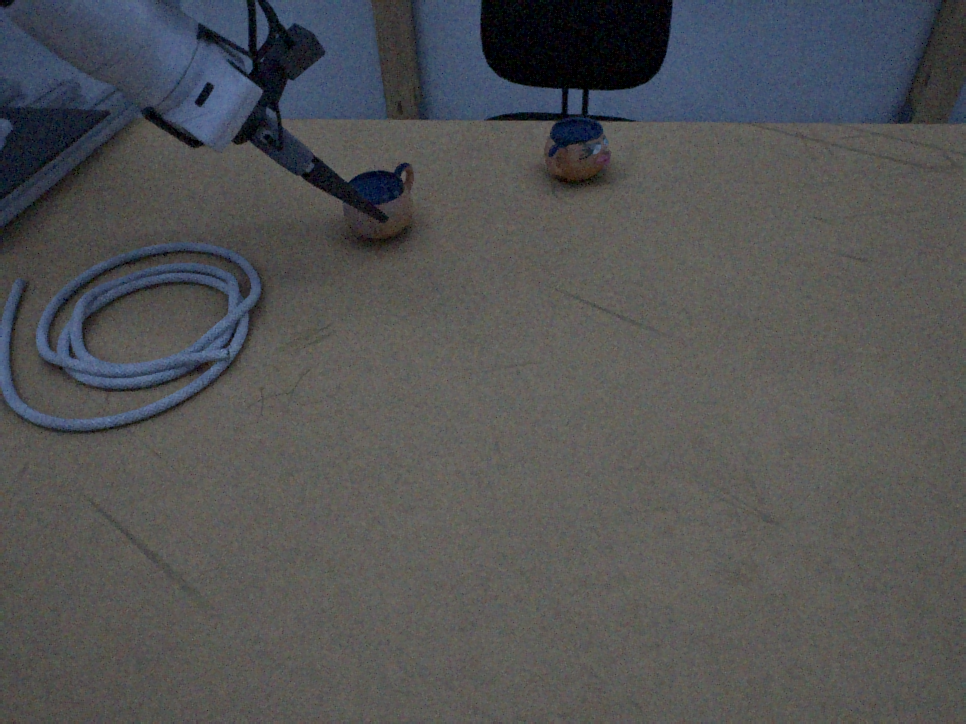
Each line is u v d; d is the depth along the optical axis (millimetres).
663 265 745
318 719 429
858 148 906
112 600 493
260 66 617
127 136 1035
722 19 2249
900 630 451
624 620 465
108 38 536
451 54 2427
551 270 748
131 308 735
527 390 622
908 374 614
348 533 524
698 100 2432
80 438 605
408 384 634
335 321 703
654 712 423
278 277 762
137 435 605
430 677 444
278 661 456
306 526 530
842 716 416
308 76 2543
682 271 736
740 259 746
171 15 573
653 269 741
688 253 758
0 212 859
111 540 529
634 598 476
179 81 580
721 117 2462
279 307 724
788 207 814
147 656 463
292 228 832
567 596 479
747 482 540
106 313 731
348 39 2435
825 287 705
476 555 505
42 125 965
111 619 483
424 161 936
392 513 535
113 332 707
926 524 506
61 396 644
